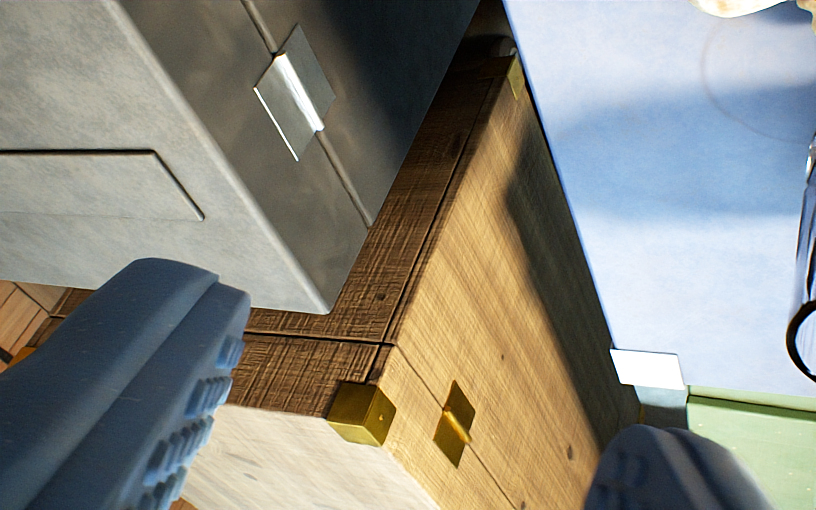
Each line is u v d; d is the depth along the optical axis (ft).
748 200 1.163
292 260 1.924
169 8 1.502
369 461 2.474
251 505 3.540
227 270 2.061
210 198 1.796
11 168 1.963
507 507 3.176
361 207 2.206
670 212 1.238
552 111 1.150
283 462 2.807
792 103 1.005
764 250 1.237
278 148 1.836
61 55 1.548
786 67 0.966
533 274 3.384
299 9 1.876
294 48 1.857
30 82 1.660
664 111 1.082
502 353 3.103
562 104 1.133
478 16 3.542
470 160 2.834
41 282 2.581
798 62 0.955
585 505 0.261
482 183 2.910
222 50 1.643
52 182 1.951
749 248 1.245
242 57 1.701
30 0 1.445
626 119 1.116
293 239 1.913
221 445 2.898
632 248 1.340
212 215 1.856
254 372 2.551
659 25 0.978
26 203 2.096
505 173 3.097
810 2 0.828
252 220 1.813
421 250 2.624
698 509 0.197
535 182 3.384
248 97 1.727
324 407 2.336
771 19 0.922
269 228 1.834
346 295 2.621
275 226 1.845
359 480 2.675
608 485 0.249
